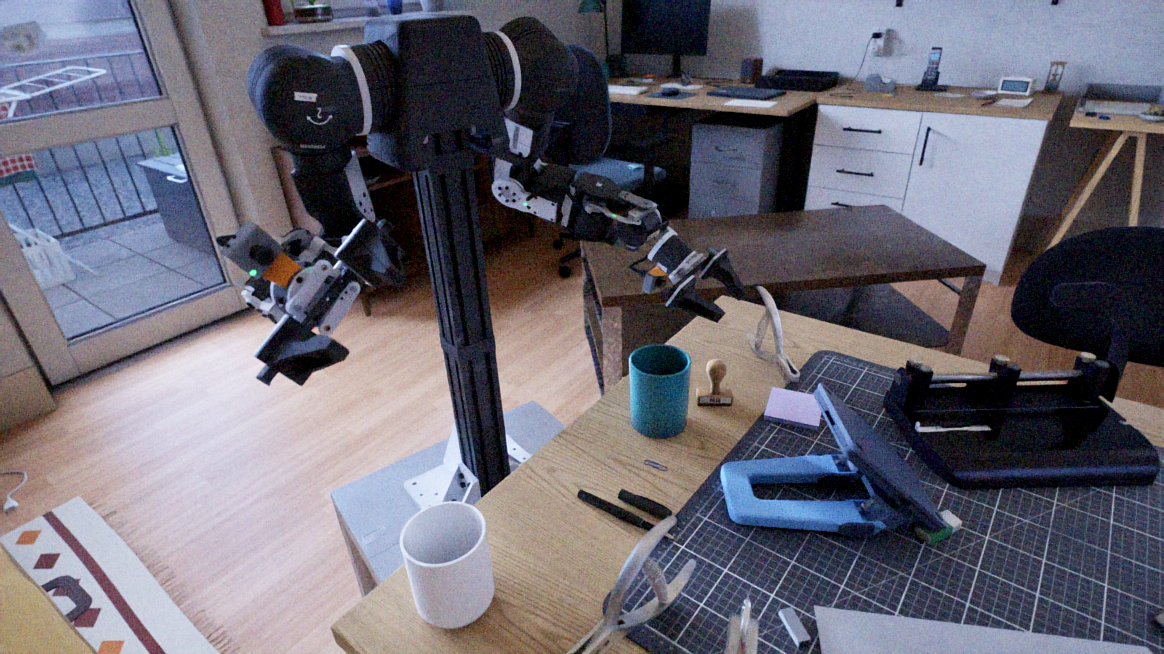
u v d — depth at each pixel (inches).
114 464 77.87
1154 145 105.78
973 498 28.10
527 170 40.45
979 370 36.92
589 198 39.61
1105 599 23.46
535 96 32.73
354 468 75.34
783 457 30.97
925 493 27.31
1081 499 27.78
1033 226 120.33
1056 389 33.00
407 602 24.74
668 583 24.88
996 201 103.93
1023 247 122.73
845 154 115.19
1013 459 28.76
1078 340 48.81
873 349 39.40
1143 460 28.46
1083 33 105.42
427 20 27.72
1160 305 45.50
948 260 78.24
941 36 117.33
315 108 26.34
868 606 23.62
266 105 25.58
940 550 25.71
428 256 35.37
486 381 38.50
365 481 46.16
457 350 36.33
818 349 39.67
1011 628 22.61
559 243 131.48
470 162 32.42
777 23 133.59
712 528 27.23
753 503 27.31
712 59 145.17
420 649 22.97
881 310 90.58
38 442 82.40
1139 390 82.13
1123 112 96.21
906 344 39.75
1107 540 25.80
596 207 38.76
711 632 22.97
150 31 91.19
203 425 84.11
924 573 24.79
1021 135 98.31
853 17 124.68
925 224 111.87
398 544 40.84
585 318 101.37
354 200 30.11
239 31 95.69
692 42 136.28
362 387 90.45
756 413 34.26
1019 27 110.07
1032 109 97.90
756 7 134.81
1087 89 106.50
